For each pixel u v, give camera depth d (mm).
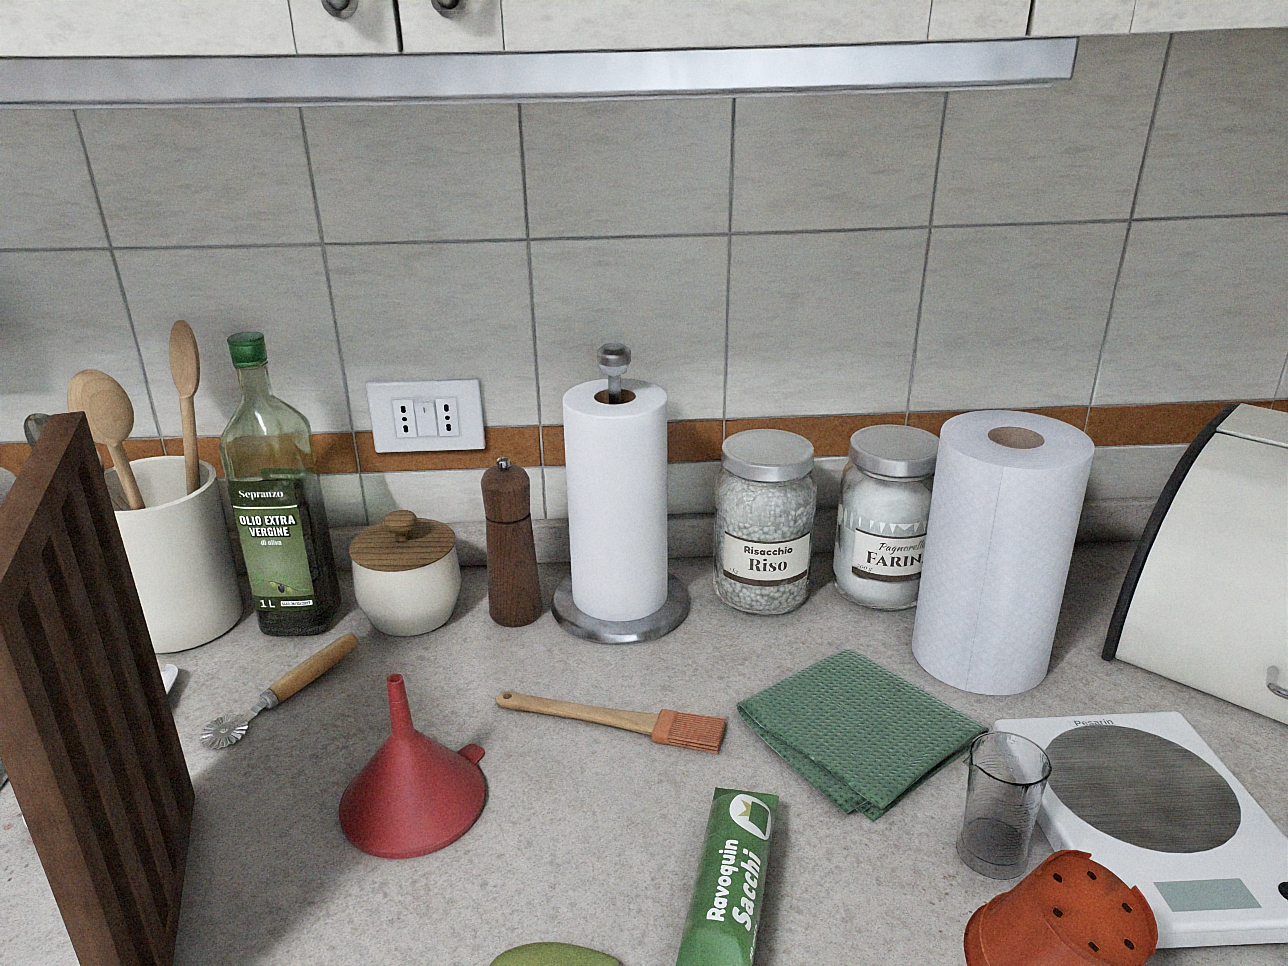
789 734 857
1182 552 916
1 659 478
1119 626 942
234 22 592
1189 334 1066
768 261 1009
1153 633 927
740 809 730
